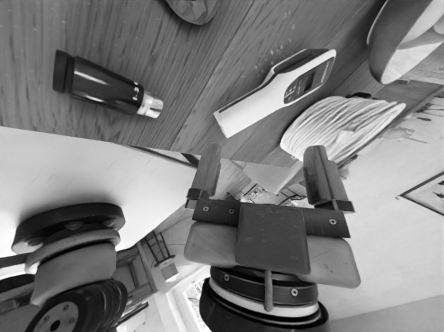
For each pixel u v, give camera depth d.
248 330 0.058
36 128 0.139
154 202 0.442
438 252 1.366
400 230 1.523
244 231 0.070
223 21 0.151
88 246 0.262
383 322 1.431
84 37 0.113
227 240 0.086
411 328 1.248
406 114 1.261
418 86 1.256
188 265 1.965
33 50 0.106
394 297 1.515
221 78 0.196
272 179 1.183
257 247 0.065
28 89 0.118
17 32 0.098
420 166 1.472
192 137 0.249
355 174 1.784
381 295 1.574
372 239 1.649
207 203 0.101
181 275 1.916
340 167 1.614
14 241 0.243
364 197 1.717
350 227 1.777
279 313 0.062
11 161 0.191
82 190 0.280
